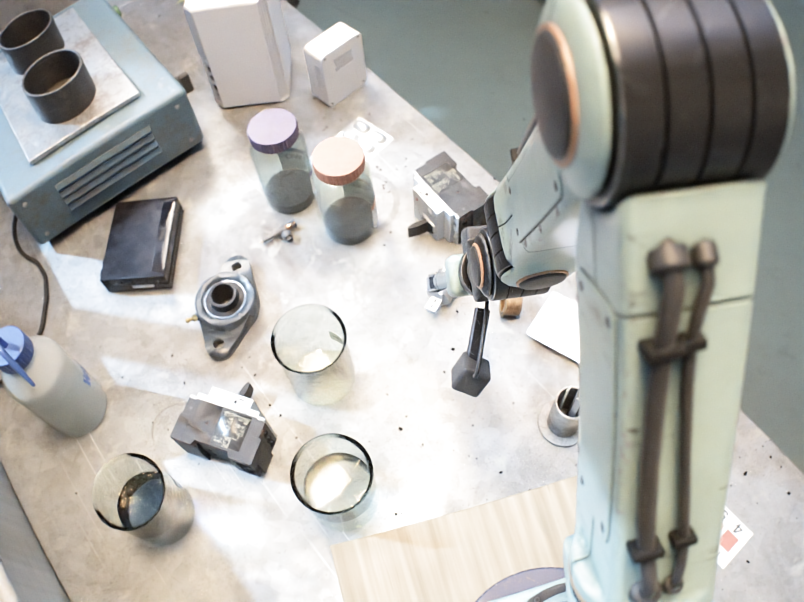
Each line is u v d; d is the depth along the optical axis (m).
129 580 0.649
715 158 0.174
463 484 0.683
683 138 0.169
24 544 0.640
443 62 2.230
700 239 0.187
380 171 0.876
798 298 1.753
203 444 0.668
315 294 0.796
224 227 0.848
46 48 0.829
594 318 0.227
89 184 0.817
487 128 2.082
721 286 0.195
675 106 0.164
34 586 0.593
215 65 0.872
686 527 0.230
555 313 0.759
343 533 0.666
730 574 0.620
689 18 0.162
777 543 0.630
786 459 0.671
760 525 0.640
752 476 0.666
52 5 1.481
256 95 0.926
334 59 0.872
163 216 0.823
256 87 0.913
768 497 0.653
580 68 0.170
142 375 0.758
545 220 0.294
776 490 0.656
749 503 0.652
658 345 0.194
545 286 0.408
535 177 0.295
